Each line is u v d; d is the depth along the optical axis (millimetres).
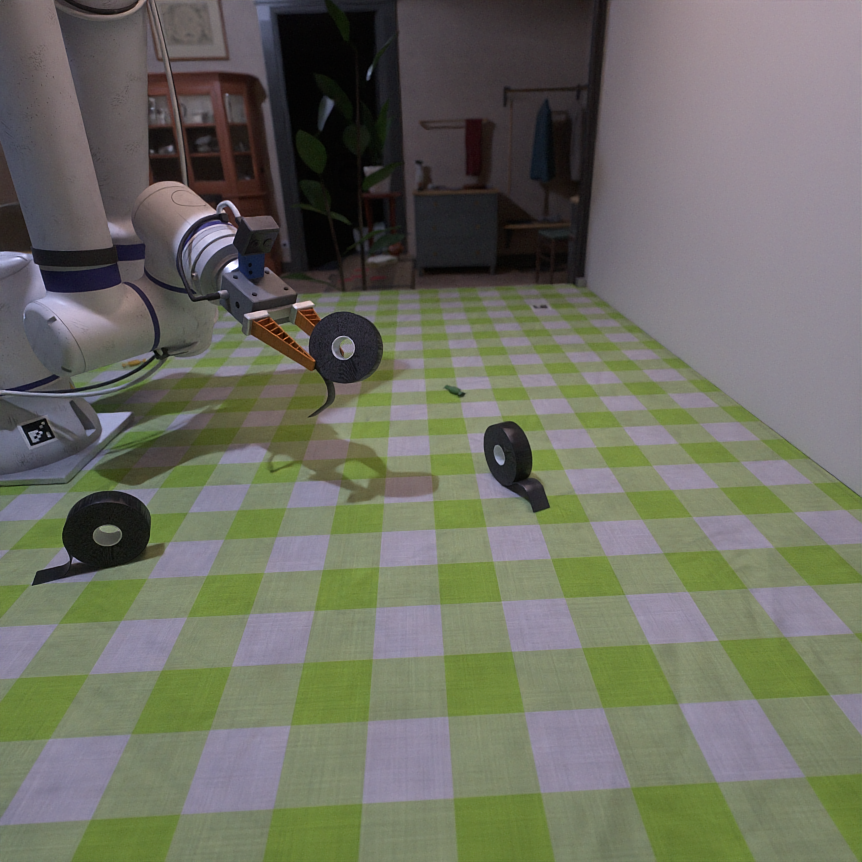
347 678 496
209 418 999
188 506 748
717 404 993
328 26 7413
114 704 479
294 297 728
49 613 578
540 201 5891
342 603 579
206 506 747
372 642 532
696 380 1096
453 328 1462
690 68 1110
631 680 486
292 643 533
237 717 464
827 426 778
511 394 1059
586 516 703
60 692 491
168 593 599
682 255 1176
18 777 424
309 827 387
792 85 819
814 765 416
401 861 367
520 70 5380
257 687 490
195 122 5474
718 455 831
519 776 414
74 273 688
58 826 392
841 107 728
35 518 733
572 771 417
